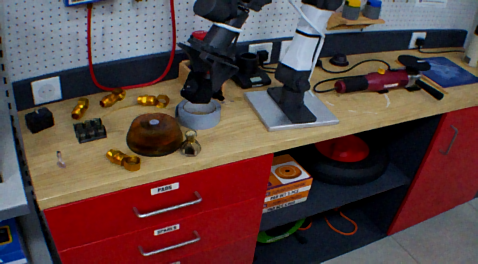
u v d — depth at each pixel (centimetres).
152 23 126.4
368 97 145.0
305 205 160.1
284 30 151.7
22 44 108.9
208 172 115.2
